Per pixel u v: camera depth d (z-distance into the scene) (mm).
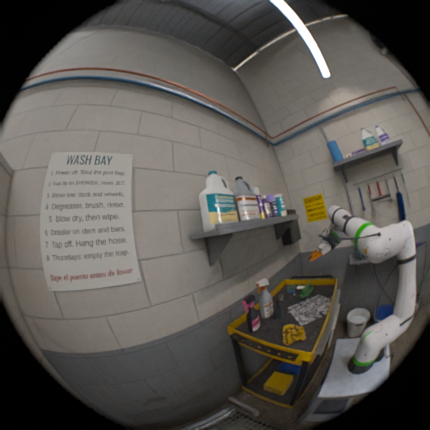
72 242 313
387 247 232
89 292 310
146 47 657
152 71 682
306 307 644
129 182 513
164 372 341
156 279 503
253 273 892
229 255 790
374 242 278
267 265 1018
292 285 967
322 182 1302
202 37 1166
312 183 1395
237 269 806
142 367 298
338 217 584
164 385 294
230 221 612
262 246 1023
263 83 1672
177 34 1001
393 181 641
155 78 622
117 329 325
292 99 1392
